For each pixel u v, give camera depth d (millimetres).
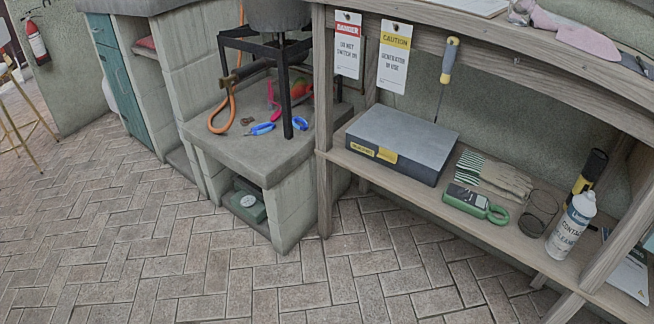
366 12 651
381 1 582
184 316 1048
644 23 510
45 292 1088
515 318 1018
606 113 439
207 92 1221
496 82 869
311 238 1296
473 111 969
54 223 1360
